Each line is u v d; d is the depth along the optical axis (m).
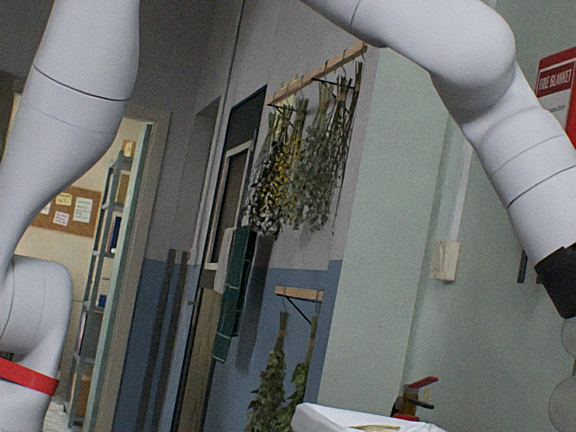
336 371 2.689
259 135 5.068
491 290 2.311
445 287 2.561
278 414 3.349
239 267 4.412
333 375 2.687
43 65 1.057
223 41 6.748
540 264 0.921
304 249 3.881
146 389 7.210
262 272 4.455
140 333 7.297
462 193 2.554
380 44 0.979
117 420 7.249
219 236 5.722
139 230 7.305
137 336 7.292
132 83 1.084
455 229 2.547
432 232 2.711
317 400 2.677
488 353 2.264
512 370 2.142
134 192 7.448
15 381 1.123
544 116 0.933
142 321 7.302
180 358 6.003
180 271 7.278
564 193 0.909
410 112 2.745
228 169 5.841
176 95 7.393
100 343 7.886
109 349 7.381
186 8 7.424
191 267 6.237
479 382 2.278
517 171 0.923
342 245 2.728
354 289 2.704
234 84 6.029
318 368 2.720
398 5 0.956
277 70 4.959
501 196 0.944
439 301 2.580
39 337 1.131
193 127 7.327
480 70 0.925
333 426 1.095
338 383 2.689
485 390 2.242
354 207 2.710
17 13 7.205
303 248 3.897
